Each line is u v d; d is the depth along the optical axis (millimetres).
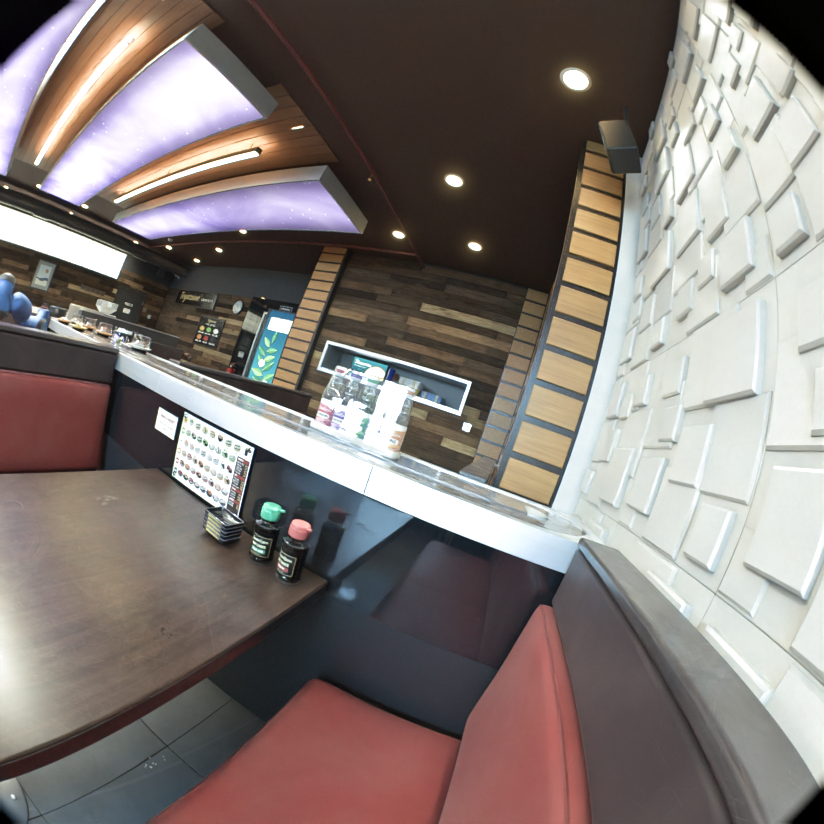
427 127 1578
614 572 411
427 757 559
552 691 342
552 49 689
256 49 916
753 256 312
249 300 5966
